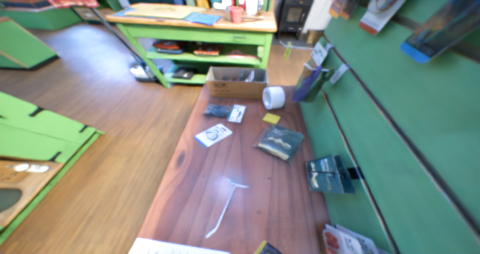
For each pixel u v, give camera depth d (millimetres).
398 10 203
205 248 277
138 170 1118
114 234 864
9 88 1652
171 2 2871
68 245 823
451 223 136
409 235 168
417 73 173
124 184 1048
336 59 342
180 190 342
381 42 225
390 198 193
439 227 144
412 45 169
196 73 1797
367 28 239
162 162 1170
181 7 1260
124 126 1385
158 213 310
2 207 807
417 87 172
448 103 144
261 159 405
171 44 1314
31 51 1835
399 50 197
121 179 1069
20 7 2573
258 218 313
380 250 199
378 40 231
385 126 208
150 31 1136
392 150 195
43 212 916
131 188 1033
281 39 3058
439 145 148
